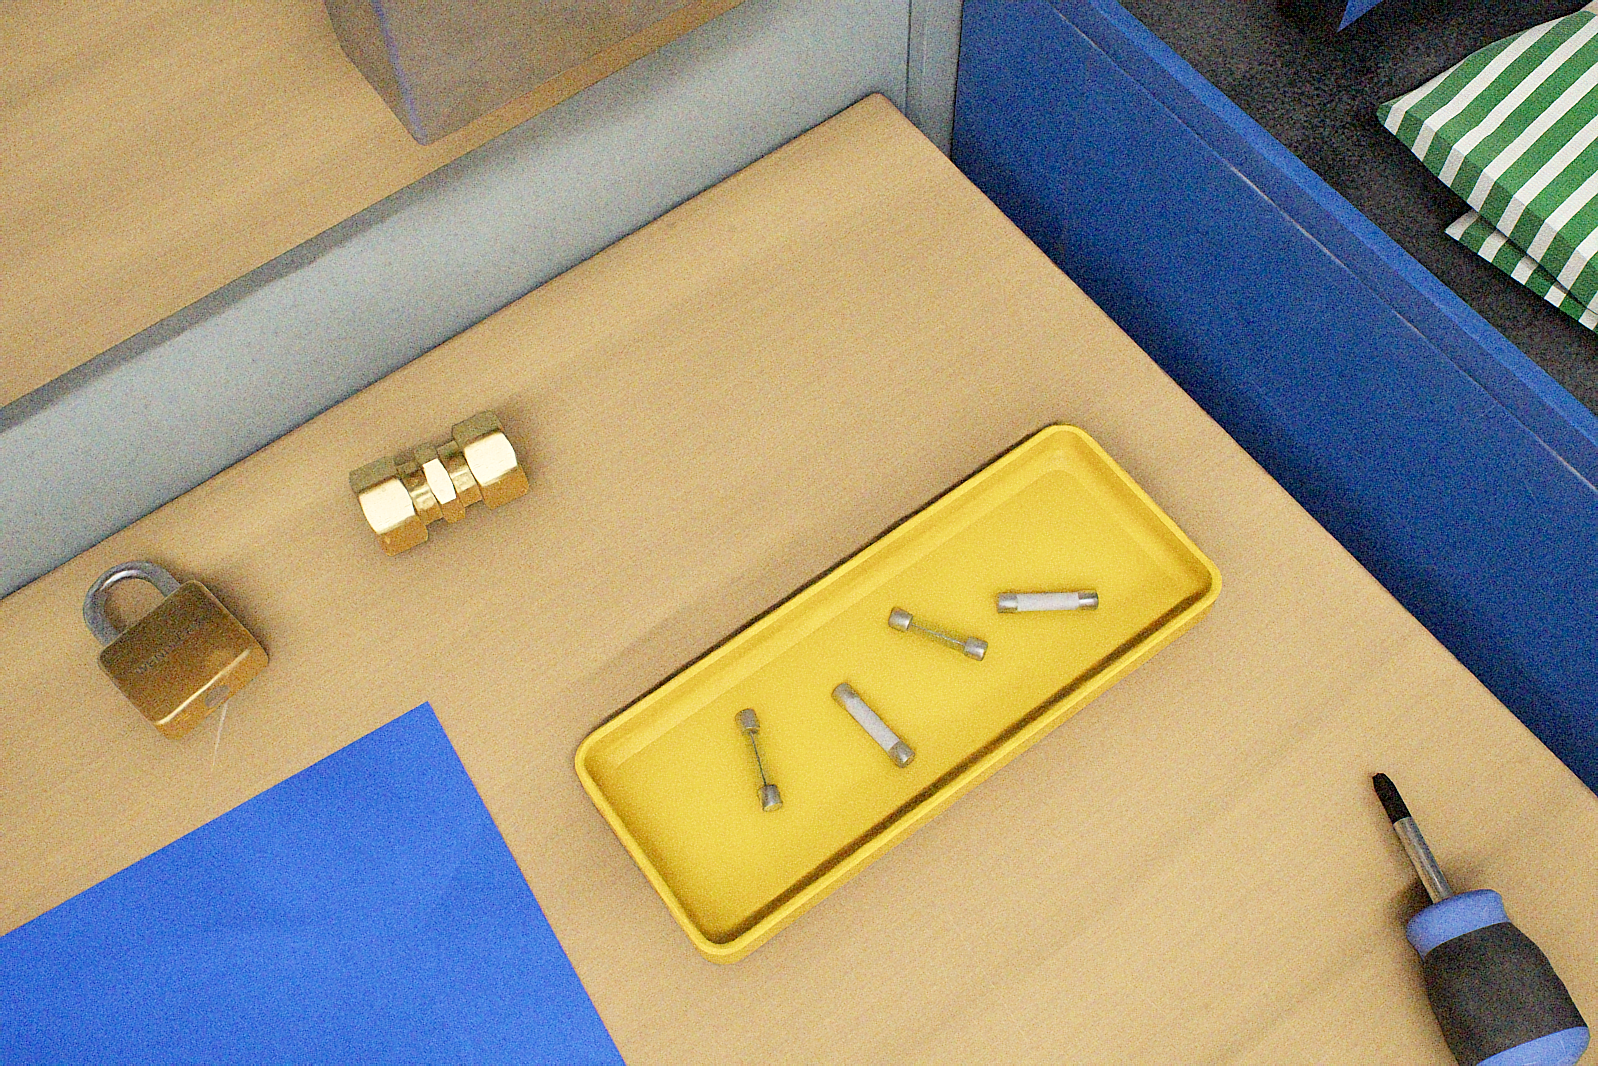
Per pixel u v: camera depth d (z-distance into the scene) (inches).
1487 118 19.69
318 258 20.35
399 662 20.56
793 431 22.03
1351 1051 18.01
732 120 23.48
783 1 22.24
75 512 21.02
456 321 22.96
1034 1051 18.10
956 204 23.81
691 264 23.42
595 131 21.82
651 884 18.73
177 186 17.03
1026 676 20.12
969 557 20.92
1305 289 21.44
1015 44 24.08
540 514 21.52
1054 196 25.57
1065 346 22.57
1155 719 19.93
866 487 21.59
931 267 23.28
